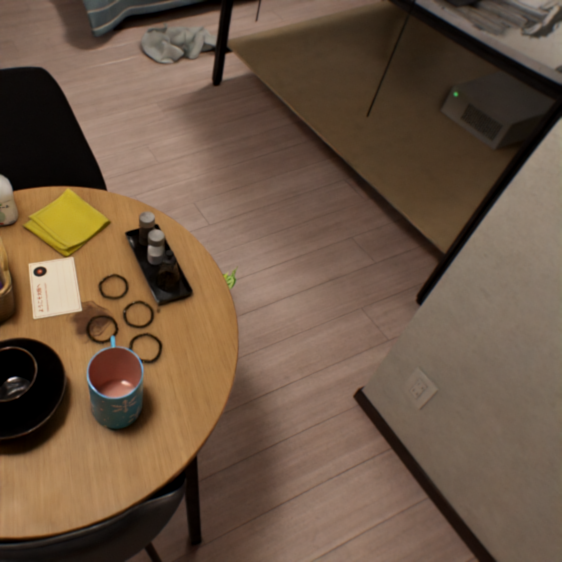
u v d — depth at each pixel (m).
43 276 1.182
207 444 1.676
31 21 3.368
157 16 3.437
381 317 1.990
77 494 0.896
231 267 2.130
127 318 1.117
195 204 2.358
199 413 0.987
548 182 1.008
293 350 1.894
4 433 0.908
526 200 1.053
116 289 1.164
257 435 1.697
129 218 1.304
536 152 1.010
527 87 2.313
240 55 2.712
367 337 1.934
